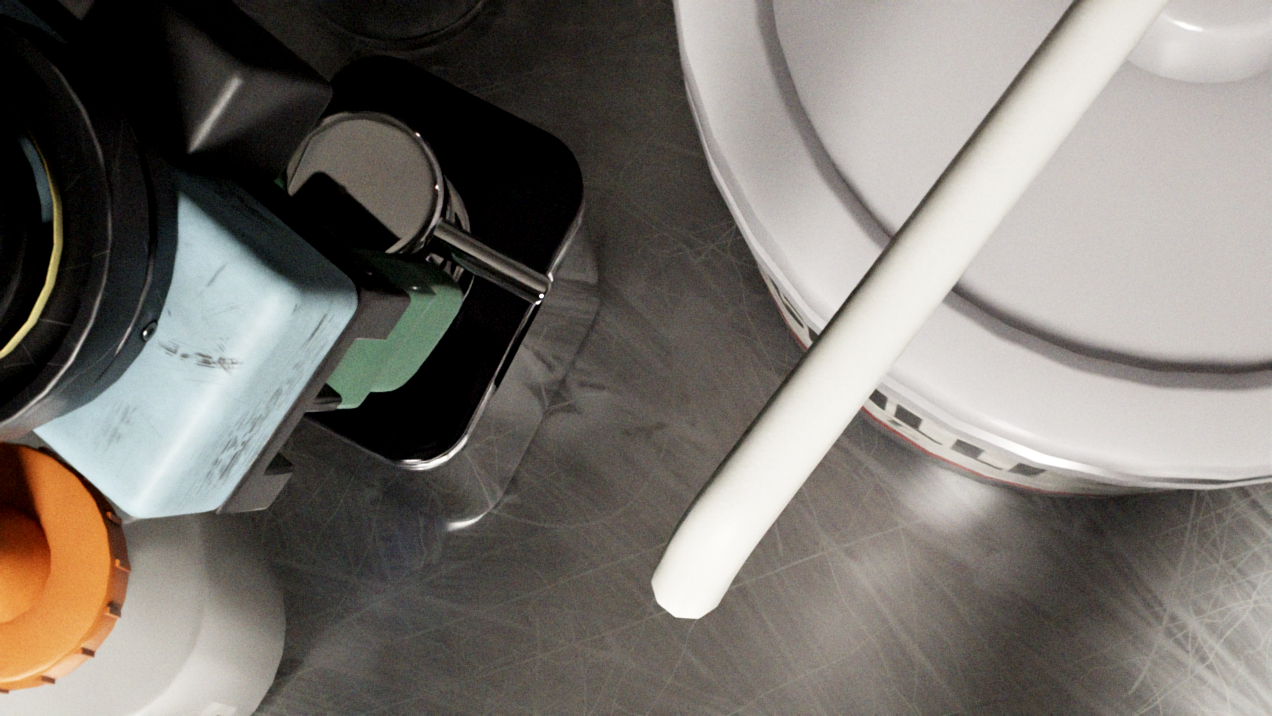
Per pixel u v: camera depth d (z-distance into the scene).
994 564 0.739
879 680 0.737
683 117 0.753
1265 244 0.555
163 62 0.461
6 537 0.548
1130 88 0.559
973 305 0.554
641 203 0.751
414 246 0.558
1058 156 0.557
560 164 0.626
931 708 0.735
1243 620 0.736
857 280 0.550
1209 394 0.546
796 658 0.738
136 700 0.741
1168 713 0.734
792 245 0.551
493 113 0.628
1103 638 0.736
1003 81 0.559
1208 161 0.557
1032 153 0.460
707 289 0.748
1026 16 0.561
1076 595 0.738
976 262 0.556
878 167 0.558
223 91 0.458
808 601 0.739
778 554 0.741
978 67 0.560
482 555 0.742
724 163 0.555
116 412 0.458
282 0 0.759
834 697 0.736
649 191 0.751
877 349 0.458
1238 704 0.734
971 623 0.738
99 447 0.460
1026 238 0.556
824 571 0.740
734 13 0.556
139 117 0.450
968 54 0.560
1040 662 0.736
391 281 0.492
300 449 0.746
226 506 0.487
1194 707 0.734
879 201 0.557
